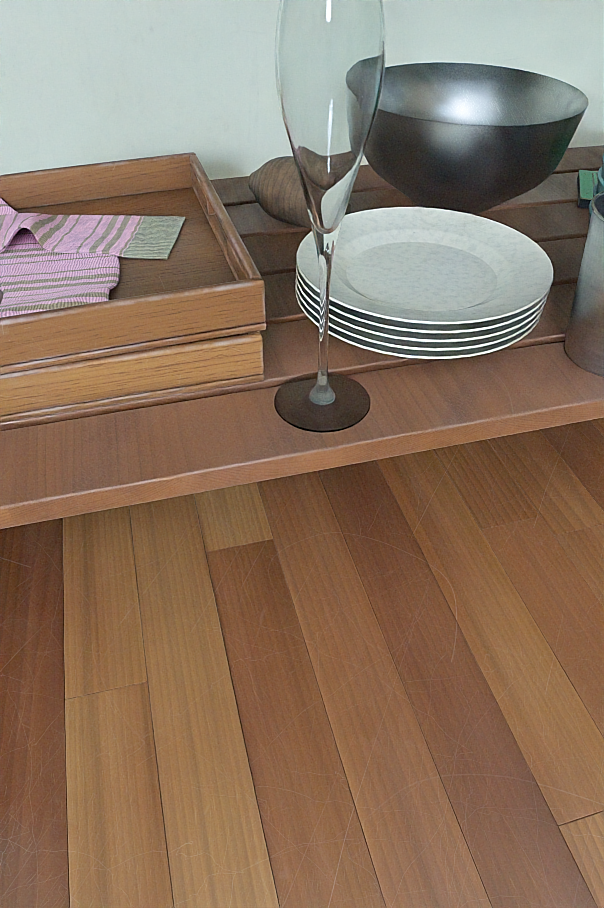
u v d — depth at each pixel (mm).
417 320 478
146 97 777
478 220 609
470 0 793
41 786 539
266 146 851
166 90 778
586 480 798
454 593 679
